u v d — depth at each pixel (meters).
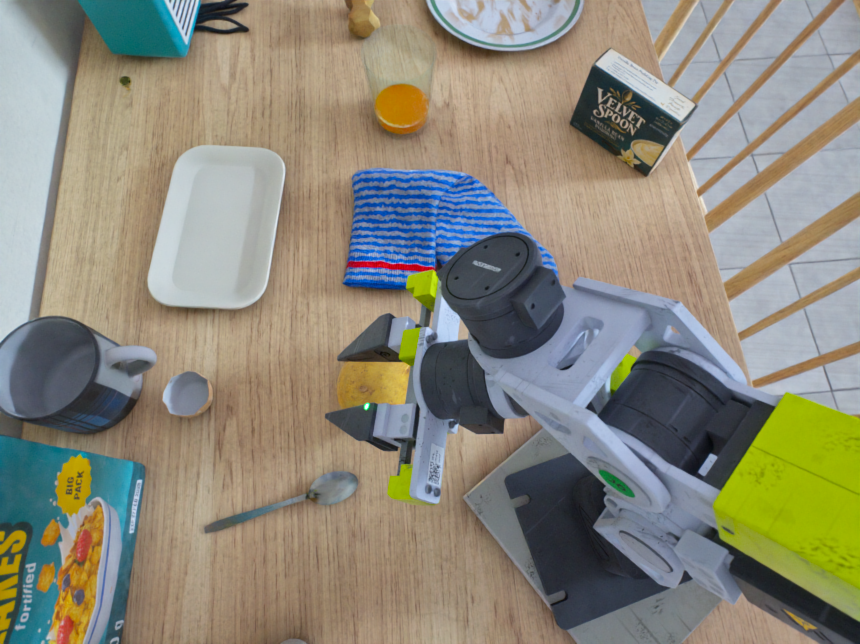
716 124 0.885
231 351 0.546
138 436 0.516
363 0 0.663
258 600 0.473
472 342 0.331
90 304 0.559
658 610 0.461
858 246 1.451
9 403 0.461
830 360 0.653
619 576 0.461
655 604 0.463
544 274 0.275
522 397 0.285
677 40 1.675
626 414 0.271
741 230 1.460
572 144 0.636
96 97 0.644
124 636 0.462
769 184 0.780
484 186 0.579
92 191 0.603
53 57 0.635
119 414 0.509
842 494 0.219
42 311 0.555
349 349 0.434
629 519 0.353
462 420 0.355
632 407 0.272
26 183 0.571
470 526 0.496
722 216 0.867
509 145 0.634
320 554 0.486
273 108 0.644
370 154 0.626
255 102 0.647
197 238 0.579
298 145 0.628
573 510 0.478
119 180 0.608
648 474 0.257
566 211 0.606
